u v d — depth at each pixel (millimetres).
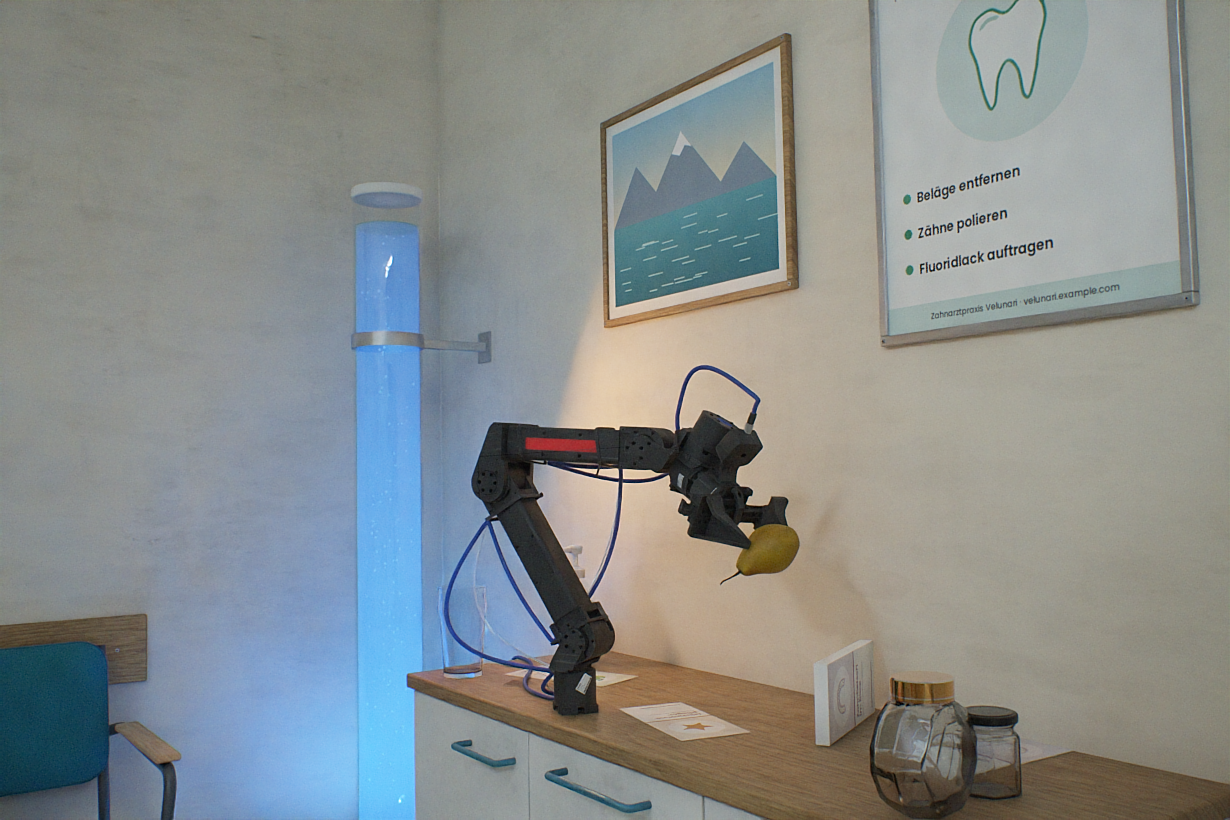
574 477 2245
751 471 1800
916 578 1515
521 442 1623
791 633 1716
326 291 2616
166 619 2371
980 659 1426
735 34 1853
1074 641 1316
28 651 2146
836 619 1638
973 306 1435
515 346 2457
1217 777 1174
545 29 2374
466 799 1741
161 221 2415
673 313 1963
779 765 1274
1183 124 1204
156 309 2398
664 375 2000
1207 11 1197
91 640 2272
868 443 1592
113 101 2373
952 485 1468
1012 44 1393
